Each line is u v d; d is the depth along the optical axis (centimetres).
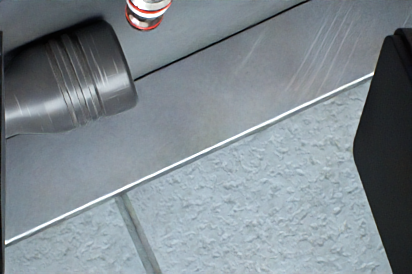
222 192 63.5
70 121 46.8
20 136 62.4
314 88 61.9
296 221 63.0
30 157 62.1
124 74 46.3
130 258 63.2
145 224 63.5
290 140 63.8
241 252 62.9
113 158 61.9
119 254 63.3
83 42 46.5
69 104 46.3
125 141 62.0
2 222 14.9
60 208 61.6
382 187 17.9
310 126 63.8
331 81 61.9
